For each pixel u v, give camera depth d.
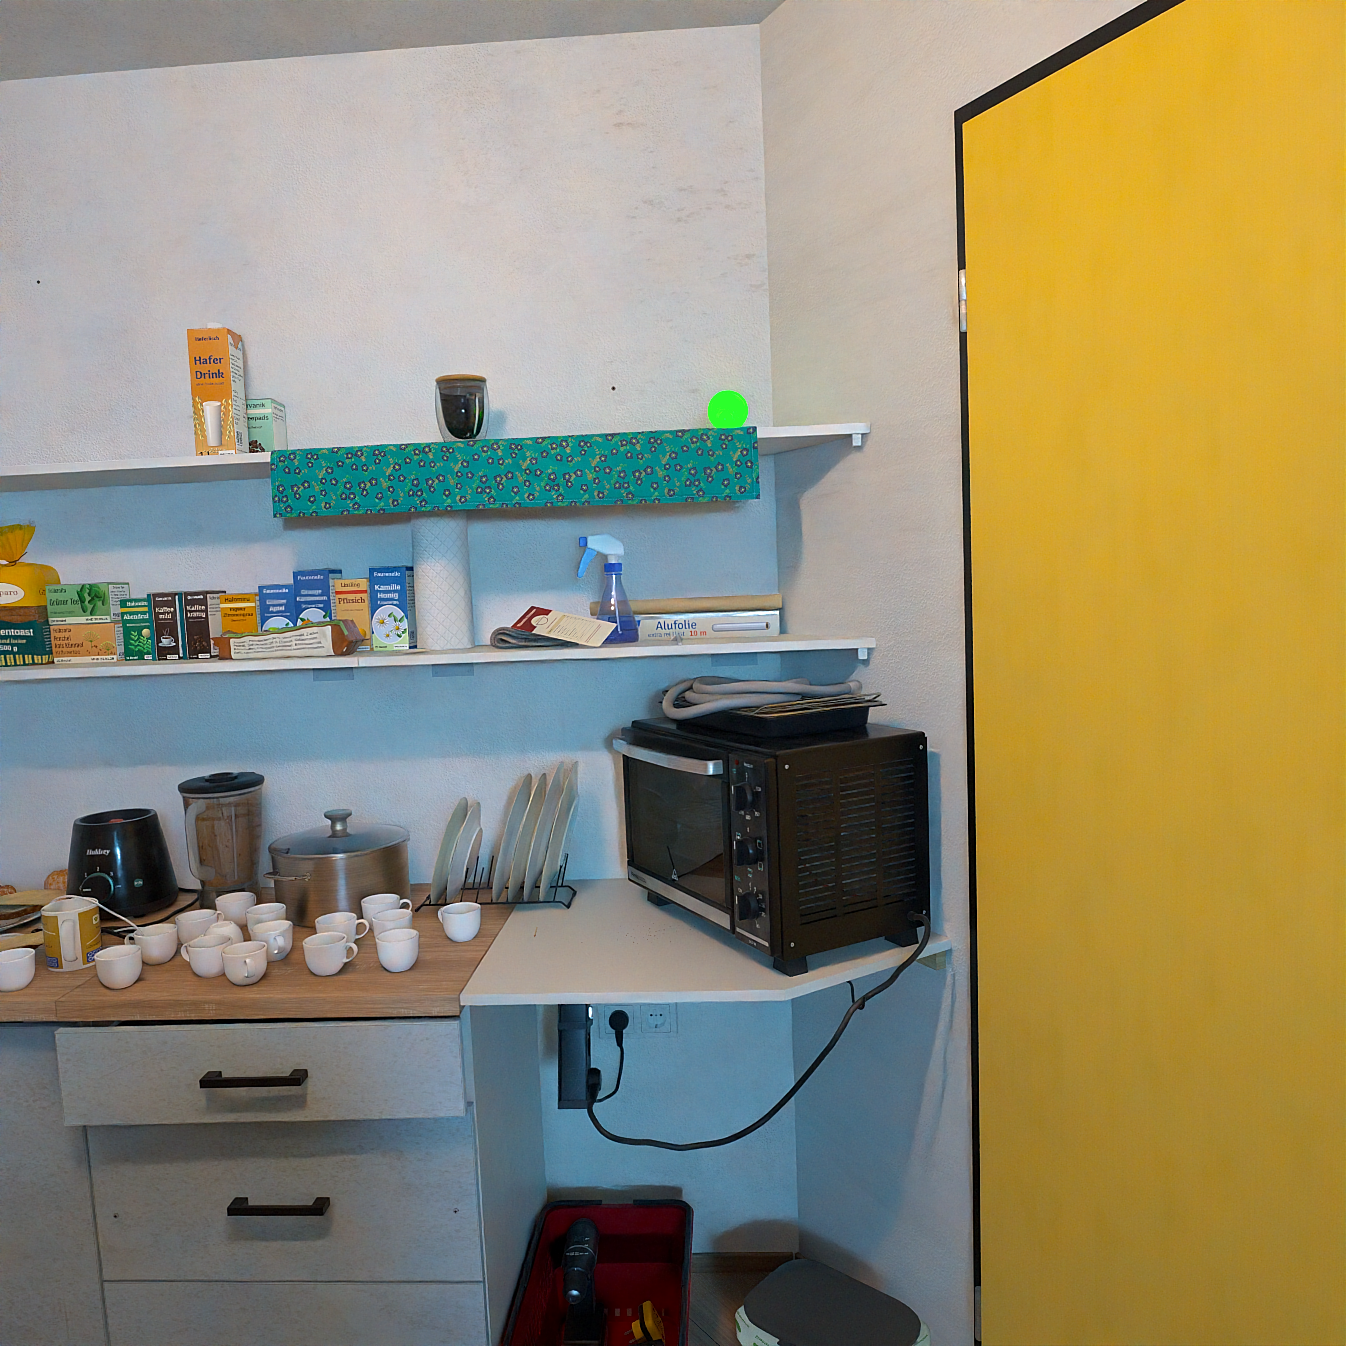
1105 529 1.301
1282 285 1.082
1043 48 1.353
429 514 1.889
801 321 1.861
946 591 1.592
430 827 2.064
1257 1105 1.177
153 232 1.987
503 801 2.052
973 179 1.446
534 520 2.001
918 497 1.630
